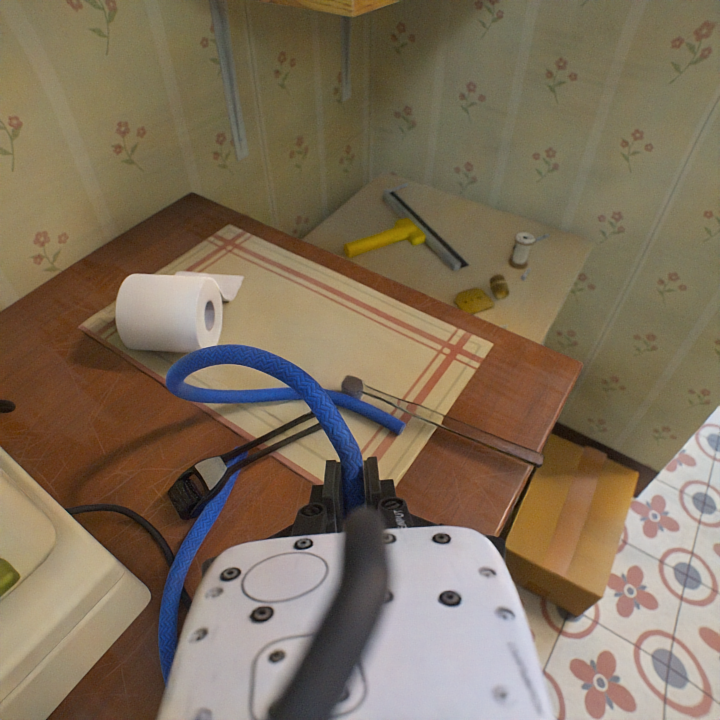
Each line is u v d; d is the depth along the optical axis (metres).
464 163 0.876
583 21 0.636
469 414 0.417
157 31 0.511
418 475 0.379
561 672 0.919
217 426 0.406
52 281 0.524
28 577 0.250
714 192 0.674
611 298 0.877
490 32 0.712
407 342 0.470
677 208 0.718
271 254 0.557
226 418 0.410
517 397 0.430
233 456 0.366
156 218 0.602
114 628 0.283
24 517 0.230
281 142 0.755
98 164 0.525
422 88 0.831
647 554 1.072
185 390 0.343
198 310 0.415
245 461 0.360
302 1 0.408
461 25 0.729
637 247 0.792
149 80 0.530
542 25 0.667
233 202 0.724
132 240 0.573
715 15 0.570
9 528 0.222
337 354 0.459
